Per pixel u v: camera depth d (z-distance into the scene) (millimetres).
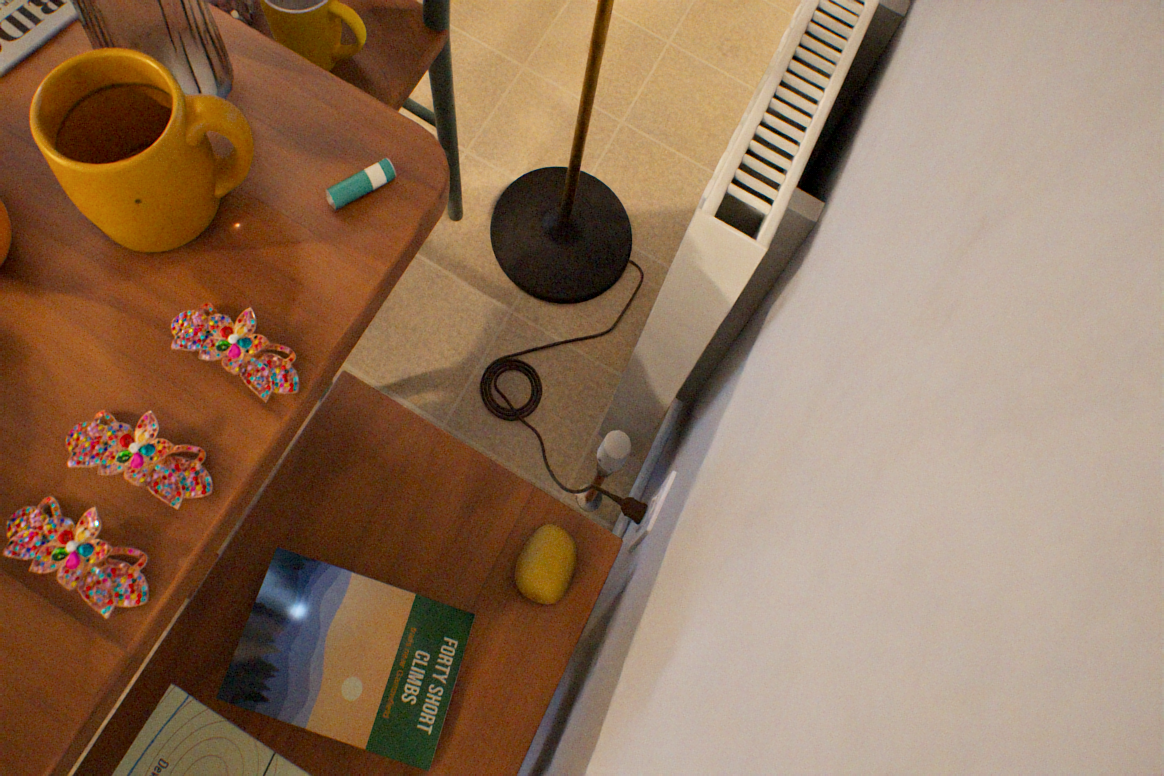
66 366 480
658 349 851
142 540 451
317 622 713
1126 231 175
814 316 498
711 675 331
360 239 536
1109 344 160
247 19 937
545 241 1394
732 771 253
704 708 318
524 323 1362
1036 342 191
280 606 714
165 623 452
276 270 520
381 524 767
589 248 1403
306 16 846
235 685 687
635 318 1393
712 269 690
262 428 482
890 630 193
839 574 244
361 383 815
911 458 232
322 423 795
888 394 281
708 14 1673
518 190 1435
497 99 1525
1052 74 274
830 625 232
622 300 1402
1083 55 253
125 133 516
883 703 179
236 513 475
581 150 1208
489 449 1275
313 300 516
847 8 754
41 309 491
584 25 1619
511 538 778
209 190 500
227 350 481
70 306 494
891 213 422
